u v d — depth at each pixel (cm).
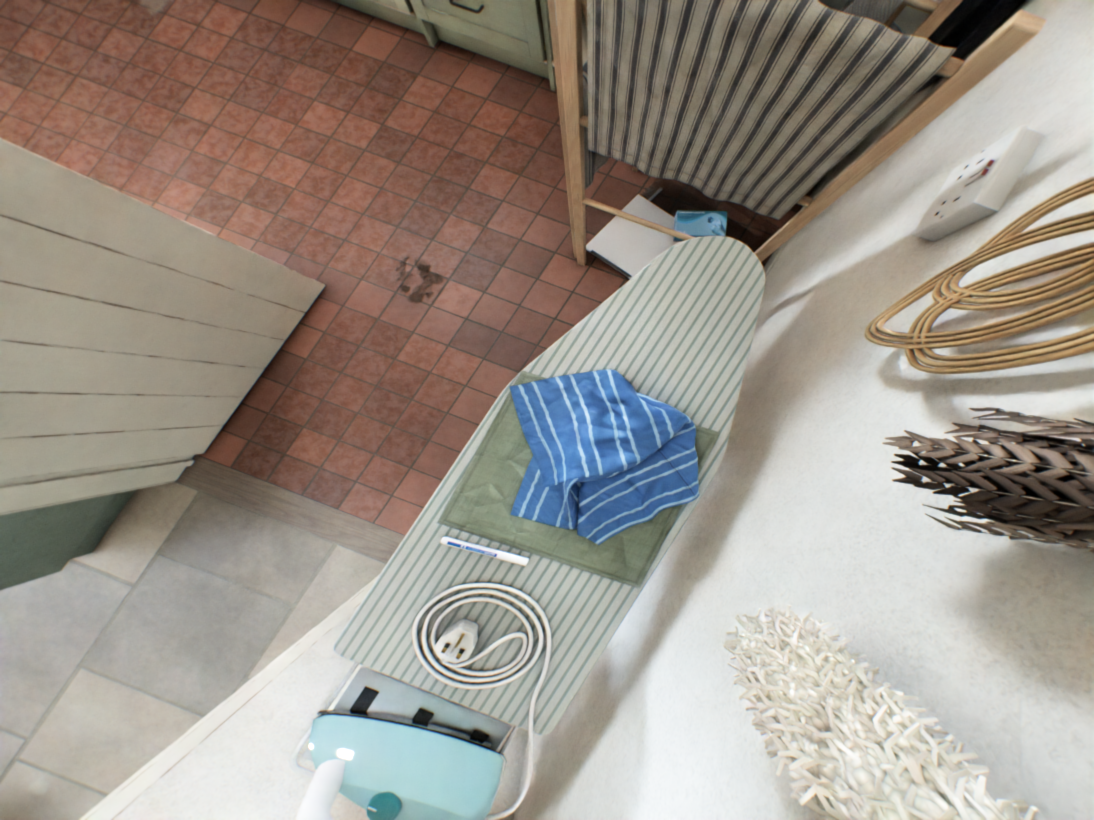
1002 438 20.0
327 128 150.4
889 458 37.9
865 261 69.7
